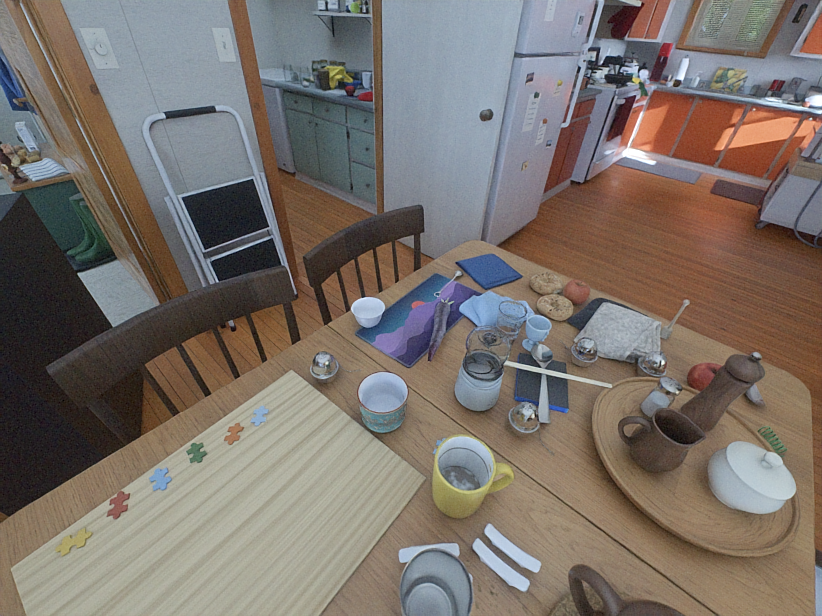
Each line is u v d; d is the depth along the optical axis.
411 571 0.398
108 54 1.161
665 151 4.582
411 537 0.489
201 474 0.535
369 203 2.997
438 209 2.223
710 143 4.248
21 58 1.271
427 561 0.405
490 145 1.796
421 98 1.933
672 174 4.241
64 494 0.506
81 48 1.111
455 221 2.177
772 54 3.927
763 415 0.673
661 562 0.477
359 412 0.641
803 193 2.810
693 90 4.110
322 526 0.489
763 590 0.455
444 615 0.424
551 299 0.889
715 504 0.511
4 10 1.082
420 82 1.891
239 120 1.542
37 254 1.018
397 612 0.425
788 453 0.612
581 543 0.492
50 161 2.298
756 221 3.287
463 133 1.865
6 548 0.450
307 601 0.425
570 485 0.555
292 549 0.466
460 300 0.904
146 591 0.422
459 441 0.516
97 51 1.128
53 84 1.179
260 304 0.763
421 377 0.710
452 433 0.617
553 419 0.648
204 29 1.329
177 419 0.611
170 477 0.529
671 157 4.584
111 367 0.592
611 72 4.043
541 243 2.728
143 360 0.634
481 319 0.815
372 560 0.466
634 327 0.773
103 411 0.594
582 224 3.028
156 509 0.494
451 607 0.430
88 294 1.267
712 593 0.451
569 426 0.638
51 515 0.484
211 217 1.578
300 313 1.969
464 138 1.874
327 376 0.666
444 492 0.470
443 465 0.547
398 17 1.798
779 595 0.451
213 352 1.718
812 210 2.819
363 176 2.864
